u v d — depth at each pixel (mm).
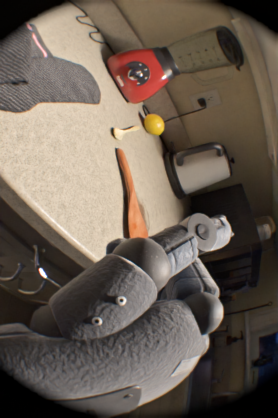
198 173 644
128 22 433
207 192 903
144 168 476
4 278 341
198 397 559
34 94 179
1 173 140
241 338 744
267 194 936
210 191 899
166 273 66
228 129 713
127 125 448
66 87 242
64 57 252
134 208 347
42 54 186
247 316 856
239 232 690
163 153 710
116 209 309
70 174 228
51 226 188
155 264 64
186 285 71
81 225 225
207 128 726
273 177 825
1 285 644
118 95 446
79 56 301
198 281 73
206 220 86
